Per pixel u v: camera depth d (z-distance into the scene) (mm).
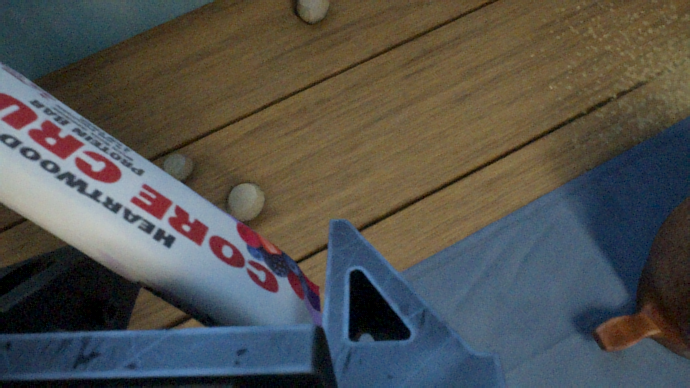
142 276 101
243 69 491
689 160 422
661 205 408
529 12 497
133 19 509
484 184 427
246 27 512
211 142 461
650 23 483
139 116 477
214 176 447
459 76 472
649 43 474
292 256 413
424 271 400
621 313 377
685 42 471
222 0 529
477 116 454
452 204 422
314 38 501
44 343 71
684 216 341
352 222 422
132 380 66
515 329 378
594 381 361
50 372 67
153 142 465
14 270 104
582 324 376
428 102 463
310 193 435
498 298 388
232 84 485
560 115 449
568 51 476
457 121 453
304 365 64
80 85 497
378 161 443
